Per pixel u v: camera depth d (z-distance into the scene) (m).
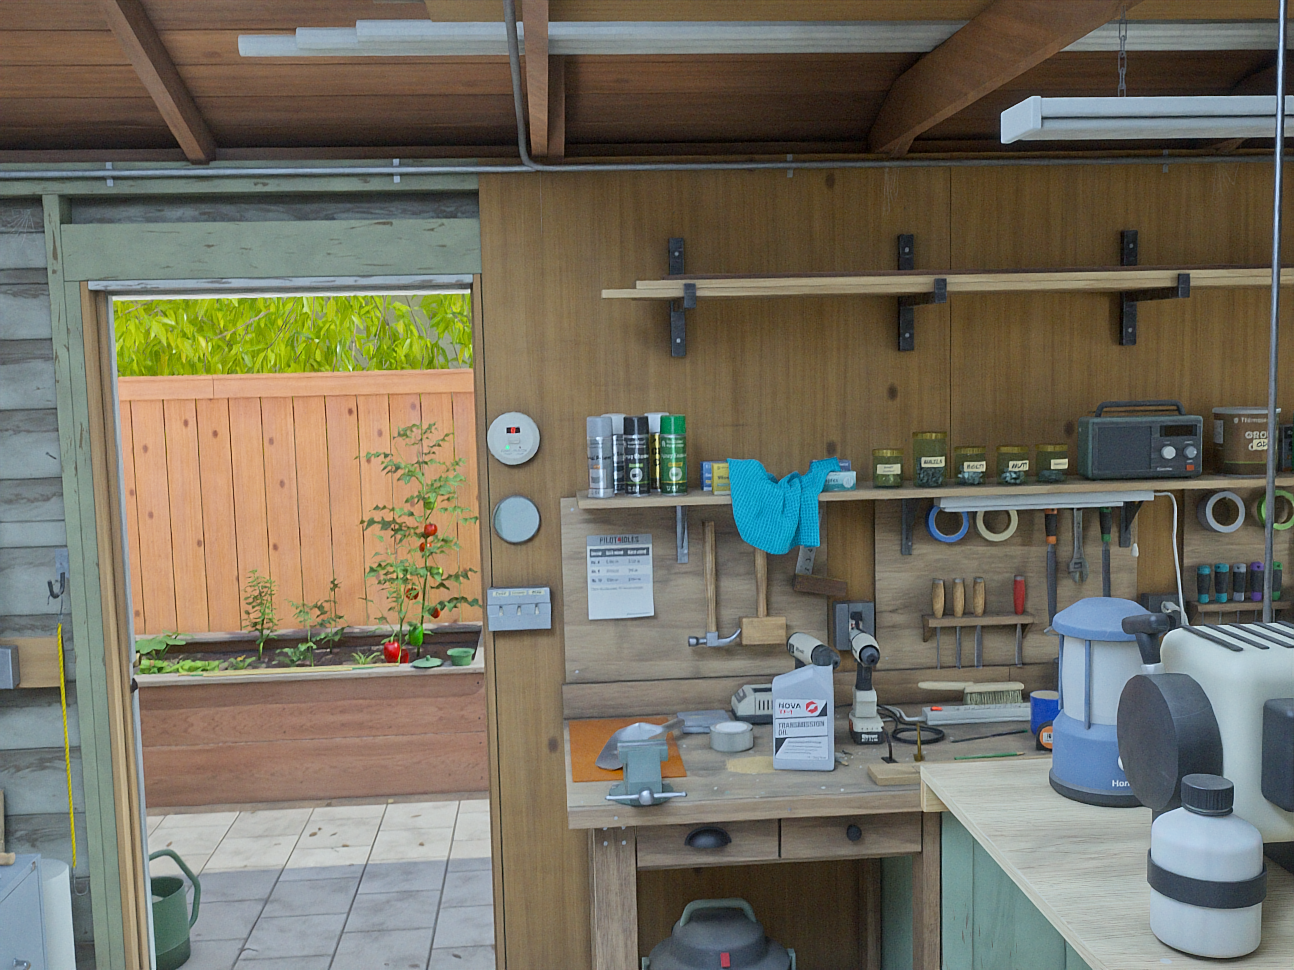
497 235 3.260
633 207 3.281
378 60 2.930
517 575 3.350
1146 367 3.431
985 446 3.417
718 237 3.305
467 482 6.104
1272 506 1.573
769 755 3.022
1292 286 3.289
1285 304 3.444
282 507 6.246
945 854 2.853
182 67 2.920
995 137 3.439
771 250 3.320
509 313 3.282
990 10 2.436
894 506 3.401
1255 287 3.295
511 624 3.311
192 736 5.372
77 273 3.193
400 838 4.978
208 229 3.208
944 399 3.395
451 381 6.232
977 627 3.413
